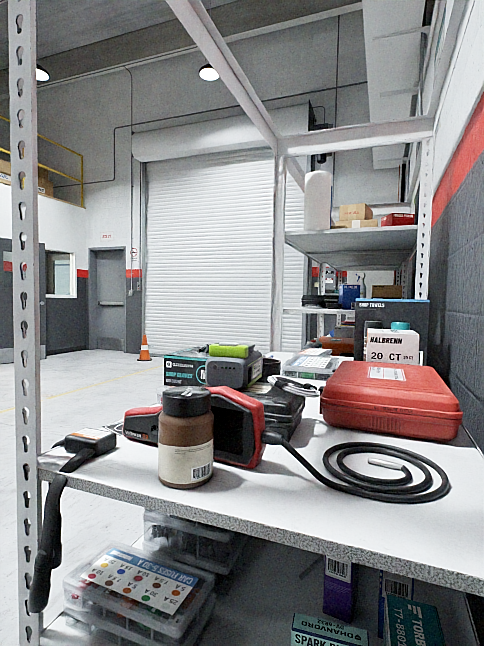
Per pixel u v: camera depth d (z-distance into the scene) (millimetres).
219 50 1014
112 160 7309
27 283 471
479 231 940
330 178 1675
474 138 1040
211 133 6036
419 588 635
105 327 7785
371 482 457
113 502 2019
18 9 453
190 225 6700
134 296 7278
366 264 3190
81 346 7654
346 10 5432
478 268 934
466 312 1047
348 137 1469
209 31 946
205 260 6604
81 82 7491
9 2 458
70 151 7236
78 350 7582
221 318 6516
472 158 1054
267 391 632
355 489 429
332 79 5740
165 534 661
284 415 569
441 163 1668
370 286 5010
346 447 566
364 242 1780
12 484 2189
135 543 737
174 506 411
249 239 6295
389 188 4906
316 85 5832
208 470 451
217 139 6018
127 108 7124
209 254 6570
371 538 353
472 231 1016
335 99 5705
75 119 7592
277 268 1635
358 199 5689
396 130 1405
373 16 2303
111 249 7462
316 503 413
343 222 2295
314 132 1501
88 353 7284
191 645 522
